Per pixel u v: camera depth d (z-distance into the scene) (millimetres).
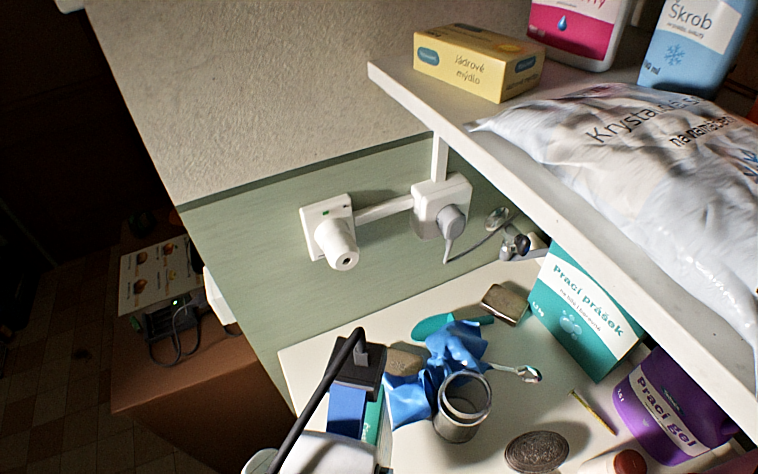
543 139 203
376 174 487
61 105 1526
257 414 877
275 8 310
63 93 1509
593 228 190
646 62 301
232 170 394
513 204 674
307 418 229
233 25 303
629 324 469
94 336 1655
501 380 585
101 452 1265
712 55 245
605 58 335
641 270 168
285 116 382
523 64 290
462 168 551
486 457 500
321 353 636
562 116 206
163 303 815
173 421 744
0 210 1644
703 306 150
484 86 299
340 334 662
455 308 692
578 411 536
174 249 938
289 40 334
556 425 524
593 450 491
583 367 583
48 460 1227
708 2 232
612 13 305
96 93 1572
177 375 686
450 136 279
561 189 215
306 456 234
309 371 612
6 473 1165
